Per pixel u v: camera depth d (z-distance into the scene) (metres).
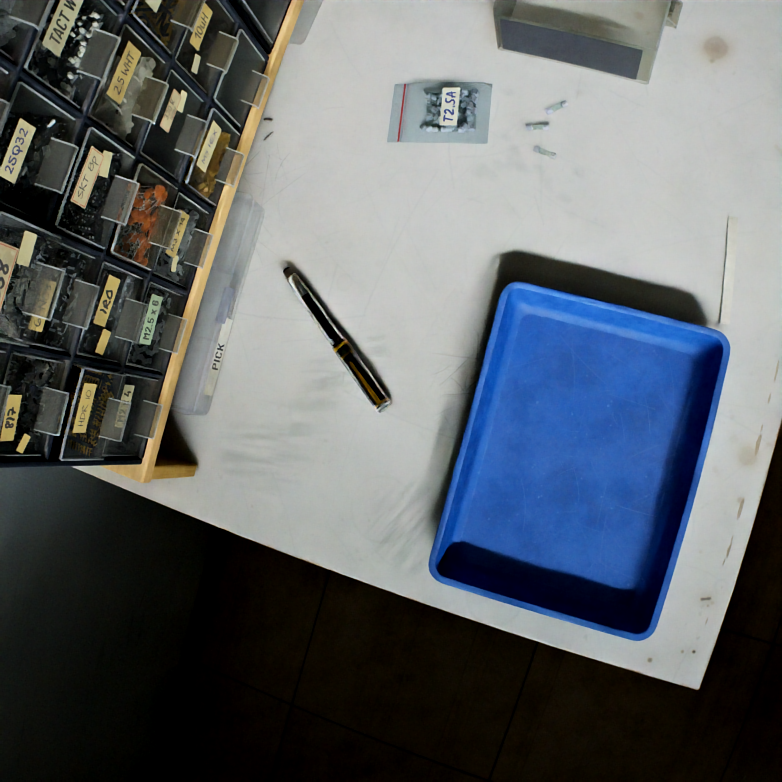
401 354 0.521
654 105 0.486
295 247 0.549
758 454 0.452
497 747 1.195
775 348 0.454
